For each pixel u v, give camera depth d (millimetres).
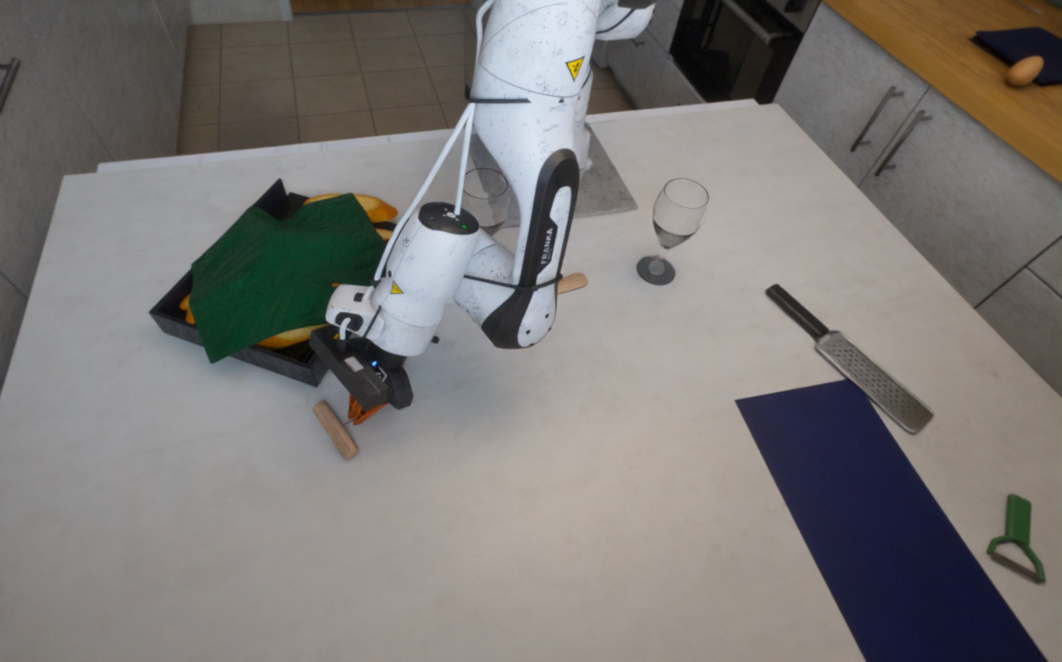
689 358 894
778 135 1303
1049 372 1085
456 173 1120
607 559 695
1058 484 813
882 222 1143
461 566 675
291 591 643
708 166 1207
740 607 674
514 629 639
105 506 681
